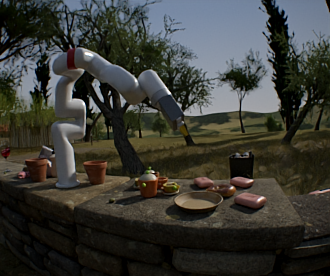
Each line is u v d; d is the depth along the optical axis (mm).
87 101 21749
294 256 352
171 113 576
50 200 616
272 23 11267
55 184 828
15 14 7733
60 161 782
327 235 335
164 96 626
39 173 848
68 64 640
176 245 445
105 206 579
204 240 412
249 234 374
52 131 778
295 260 364
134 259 505
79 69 768
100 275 593
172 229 443
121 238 522
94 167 817
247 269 381
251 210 473
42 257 790
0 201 953
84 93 21884
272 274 386
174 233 440
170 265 503
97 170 829
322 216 435
